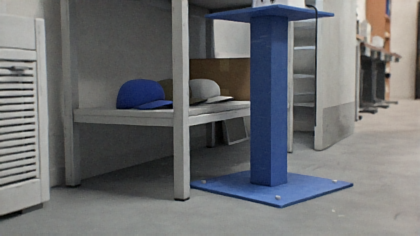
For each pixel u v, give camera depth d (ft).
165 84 6.508
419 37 30.146
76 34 5.899
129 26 7.321
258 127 5.784
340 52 10.026
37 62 4.867
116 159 7.056
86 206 5.054
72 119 5.870
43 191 4.978
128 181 6.267
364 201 5.190
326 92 9.017
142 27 7.622
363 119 15.592
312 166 7.255
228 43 10.506
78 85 6.369
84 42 6.452
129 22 7.319
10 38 4.571
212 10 9.117
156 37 7.982
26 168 4.775
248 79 7.770
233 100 7.903
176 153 5.204
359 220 4.499
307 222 4.433
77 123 5.949
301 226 4.314
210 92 7.126
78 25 6.346
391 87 31.231
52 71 5.961
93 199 5.345
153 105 5.625
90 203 5.174
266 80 5.660
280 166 5.810
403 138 10.614
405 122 14.453
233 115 6.365
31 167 4.830
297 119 12.329
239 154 8.446
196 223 4.415
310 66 12.088
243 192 5.431
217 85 7.259
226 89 7.940
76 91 5.919
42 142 4.945
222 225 4.349
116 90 7.076
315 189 5.569
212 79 8.034
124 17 7.208
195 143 9.194
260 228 4.258
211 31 9.119
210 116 5.764
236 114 6.452
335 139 9.797
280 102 5.755
